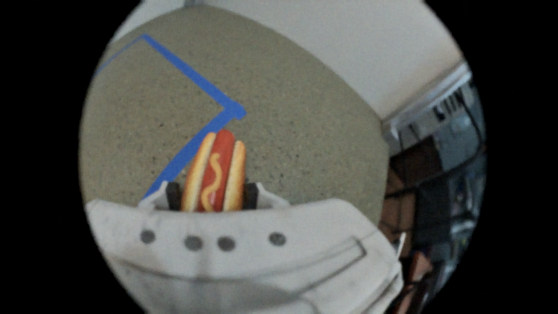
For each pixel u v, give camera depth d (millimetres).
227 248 51
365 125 316
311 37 317
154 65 160
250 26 310
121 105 115
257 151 184
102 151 84
